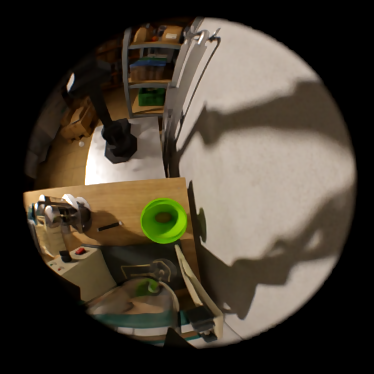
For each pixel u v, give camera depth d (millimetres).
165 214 302
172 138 559
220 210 208
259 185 113
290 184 70
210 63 137
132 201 278
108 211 242
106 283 107
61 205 100
